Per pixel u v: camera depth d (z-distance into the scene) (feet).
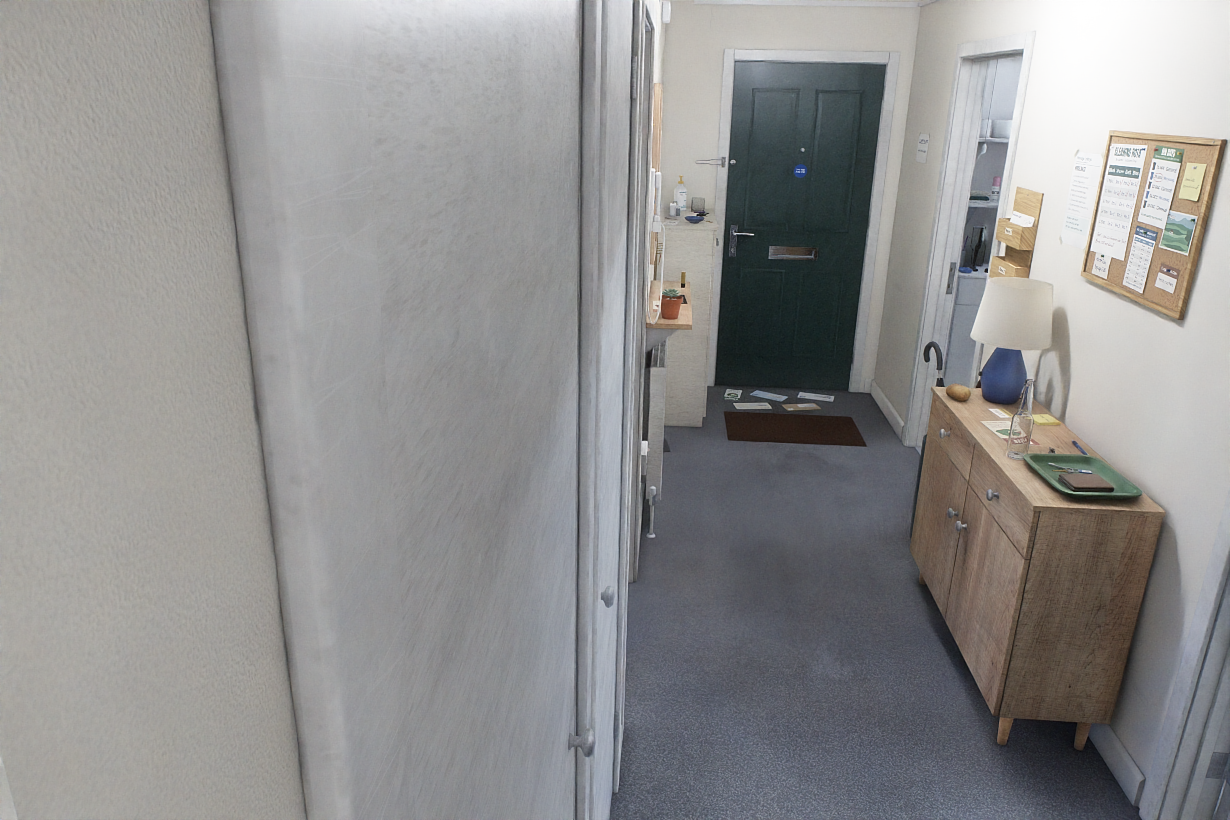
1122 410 8.519
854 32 16.632
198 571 0.636
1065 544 7.806
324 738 0.809
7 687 0.453
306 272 0.681
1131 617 7.996
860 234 17.858
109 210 0.518
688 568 11.764
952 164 14.375
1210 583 6.965
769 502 13.722
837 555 12.179
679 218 16.440
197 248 0.616
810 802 7.908
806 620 10.653
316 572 0.751
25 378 0.456
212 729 0.666
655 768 8.268
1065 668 8.220
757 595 11.163
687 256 15.714
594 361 3.384
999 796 8.023
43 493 0.473
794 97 17.089
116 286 0.528
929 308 15.177
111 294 0.523
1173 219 7.729
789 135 17.322
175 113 0.582
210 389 0.642
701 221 16.113
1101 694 8.284
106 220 0.516
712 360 18.904
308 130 0.673
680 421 16.759
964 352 17.169
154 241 0.564
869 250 17.899
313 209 0.689
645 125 9.518
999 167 17.240
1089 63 9.524
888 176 17.445
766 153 17.462
